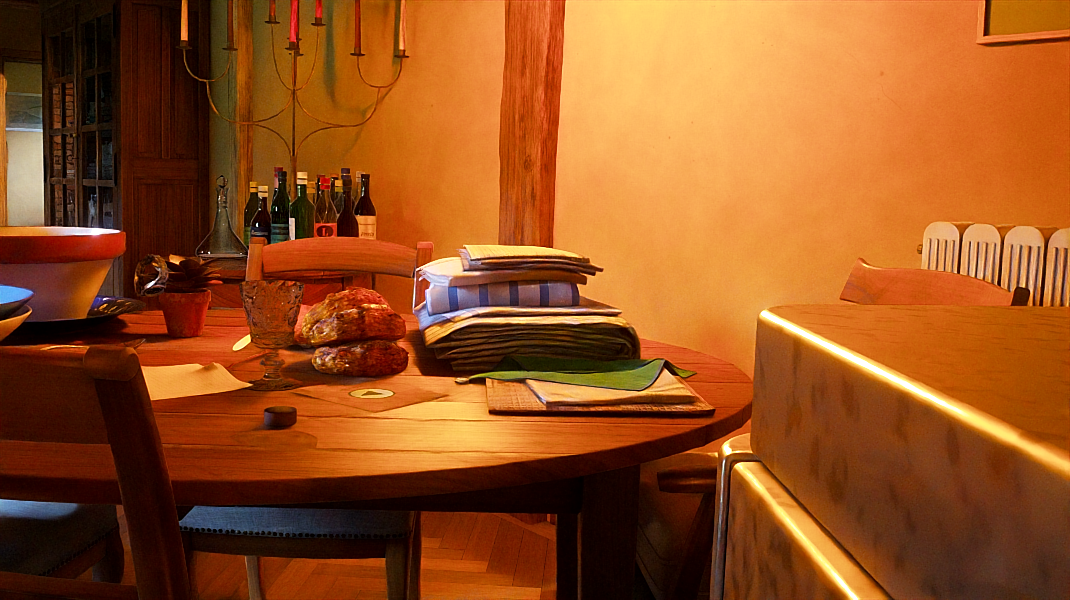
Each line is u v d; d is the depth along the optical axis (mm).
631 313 2658
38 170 8470
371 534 1696
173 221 4688
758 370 576
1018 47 1834
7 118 8234
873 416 401
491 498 1184
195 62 4681
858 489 414
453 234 3263
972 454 316
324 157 3905
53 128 5425
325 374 1388
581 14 2742
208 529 1692
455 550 2708
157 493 768
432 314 1557
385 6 3509
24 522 1527
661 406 1203
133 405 734
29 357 724
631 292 2654
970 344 470
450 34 3218
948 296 1542
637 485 1161
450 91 3234
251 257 2099
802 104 2211
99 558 1648
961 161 1935
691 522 1375
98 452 960
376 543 1710
